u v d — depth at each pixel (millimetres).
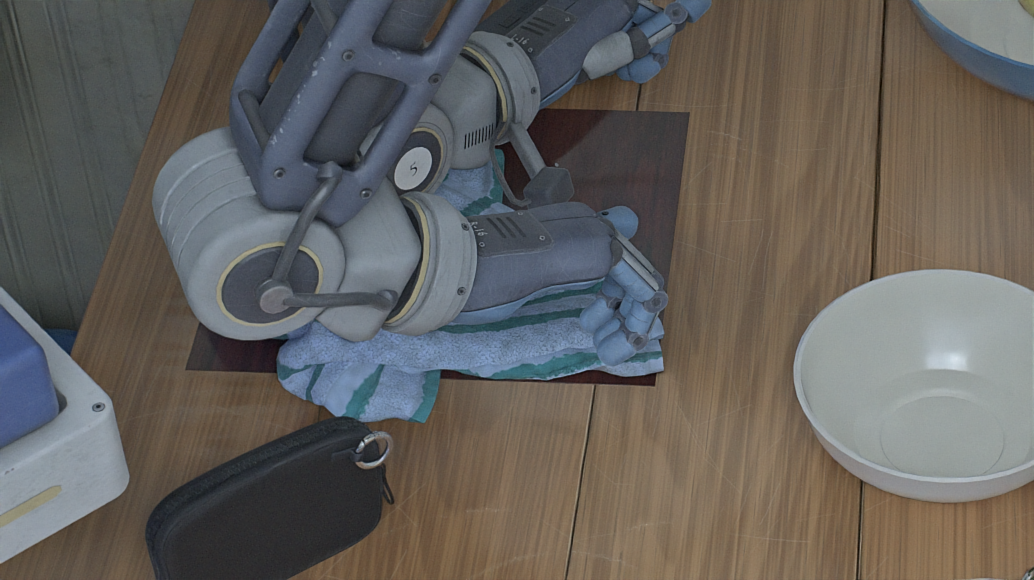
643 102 1849
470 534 1567
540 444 1618
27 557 1563
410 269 1245
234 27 1921
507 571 1546
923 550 1550
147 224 1771
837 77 1864
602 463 1605
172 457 1618
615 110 1840
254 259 1196
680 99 1850
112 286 1728
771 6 1924
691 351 1672
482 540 1564
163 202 1228
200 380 1664
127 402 1652
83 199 2296
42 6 2163
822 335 1606
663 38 1646
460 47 1177
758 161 1801
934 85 1855
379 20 1149
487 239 1290
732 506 1578
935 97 1845
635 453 1610
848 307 1619
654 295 1339
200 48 1905
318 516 1527
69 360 1131
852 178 1786
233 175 1211
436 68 1177
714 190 1781
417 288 1258
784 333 1682
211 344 1684
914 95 1848
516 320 1655
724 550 1553
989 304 1631
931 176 1786
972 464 1590
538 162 1572
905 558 1546
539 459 1609
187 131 1839
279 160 1177
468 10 1164
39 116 2239
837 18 1912
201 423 1637
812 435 1618
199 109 1856
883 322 1634
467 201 1755
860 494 1584
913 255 1731
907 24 1905
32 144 2260
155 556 1478
